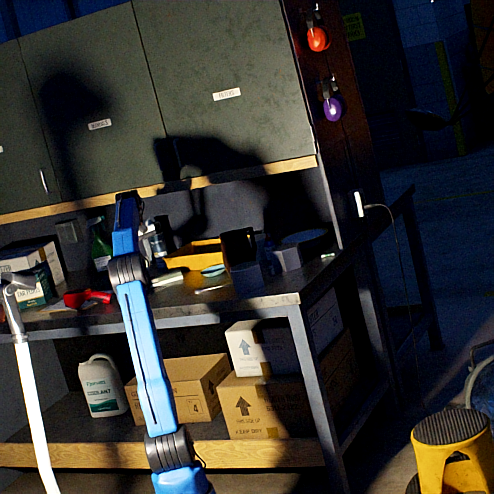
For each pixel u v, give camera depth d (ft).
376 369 13.528
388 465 12.350
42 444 9.407
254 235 13.272
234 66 12.131
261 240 12.941
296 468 12.984
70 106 13.408
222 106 12.381
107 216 14.939
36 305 13.797
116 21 12.664
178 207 14.322
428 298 15.644
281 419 12.212
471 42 34.196
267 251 12.632
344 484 11.671
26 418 15.376
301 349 11.288
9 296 9.263
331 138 12.443
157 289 12.866
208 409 13.506
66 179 13.830
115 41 12.766
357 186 13.075
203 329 14.763
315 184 13.244
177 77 12.532
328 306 13.051
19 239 15.882
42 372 15.889
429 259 21.202
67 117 13.488
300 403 12.027
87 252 15.331
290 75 11.842
